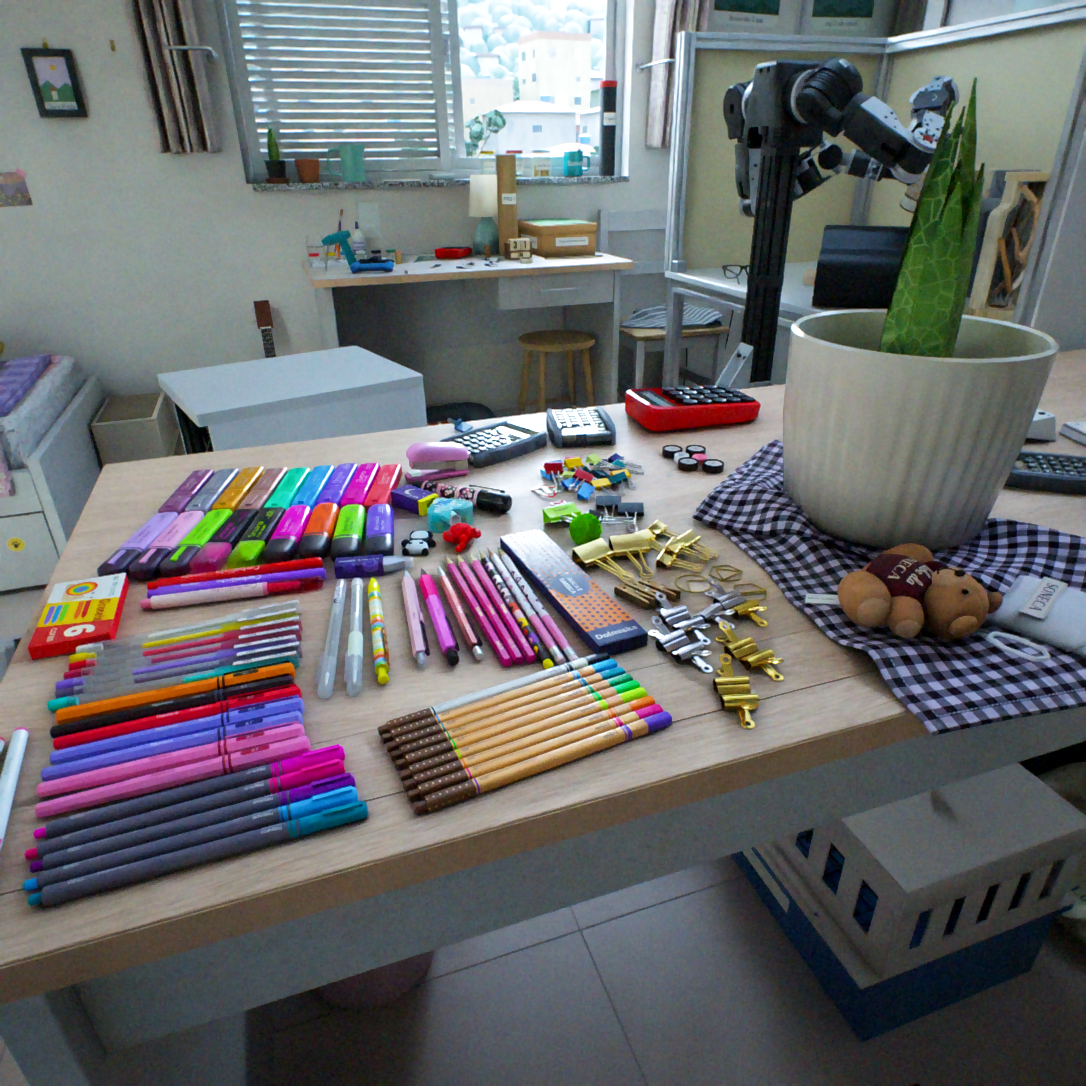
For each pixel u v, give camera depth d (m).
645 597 0.586
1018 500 0.755
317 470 0.822
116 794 0.410
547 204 3.067
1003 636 0.521
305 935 0.445
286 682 0.491
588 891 0.515
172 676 0.508
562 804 0.407
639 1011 1.053
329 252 2.748
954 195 0.579
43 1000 0.371
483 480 0.823
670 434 0.951
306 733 0.461
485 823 0.396
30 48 2.332
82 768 0.428
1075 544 0.622
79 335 2.723
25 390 2.216
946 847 0.928
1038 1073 0.975
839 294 1.833
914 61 2.369
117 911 0.353
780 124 1.604
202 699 0.478
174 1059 0.563
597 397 3.036
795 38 2.317
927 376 0.565
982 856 0.916
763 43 2.302
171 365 2.864
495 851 0.401
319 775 0.421
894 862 0.910
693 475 0.827
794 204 2.593
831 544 0.658
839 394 0.609
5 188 2.475
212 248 2.744
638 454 0.888
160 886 0.364
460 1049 1.011
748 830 0.546
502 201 2.759
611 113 2.972
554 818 0.405
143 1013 0.429
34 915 0.351
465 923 0.487
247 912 0.362
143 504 0.777
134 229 2.641
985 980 1.055
